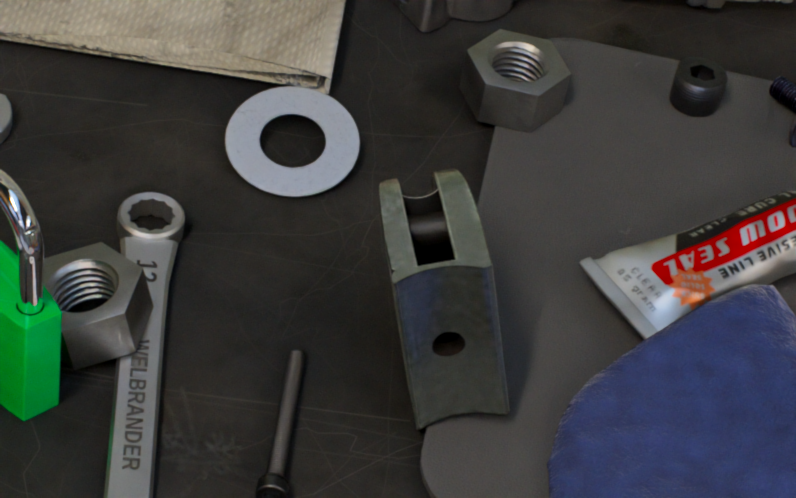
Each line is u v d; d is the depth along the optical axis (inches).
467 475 21.50
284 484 20.85
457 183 21.53
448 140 25.58
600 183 25.19
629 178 25.33
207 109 25.36
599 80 26.67
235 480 21.19
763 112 26.66
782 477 21.50
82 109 25.04
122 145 24.67
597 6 28.06
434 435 21.84
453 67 26.65
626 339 23.29
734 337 22.53
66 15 25.92
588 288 23.81
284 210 24.24
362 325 23.05
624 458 21.63
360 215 24.36
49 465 21.00
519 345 22.98
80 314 21.52
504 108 25.48
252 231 23.90
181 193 24.20
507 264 23.91
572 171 25.28
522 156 25.35
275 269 23.50
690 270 23.29
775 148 26.16
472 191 24.95
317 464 21.50
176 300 22.93
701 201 25.21
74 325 21.42
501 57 26.00
